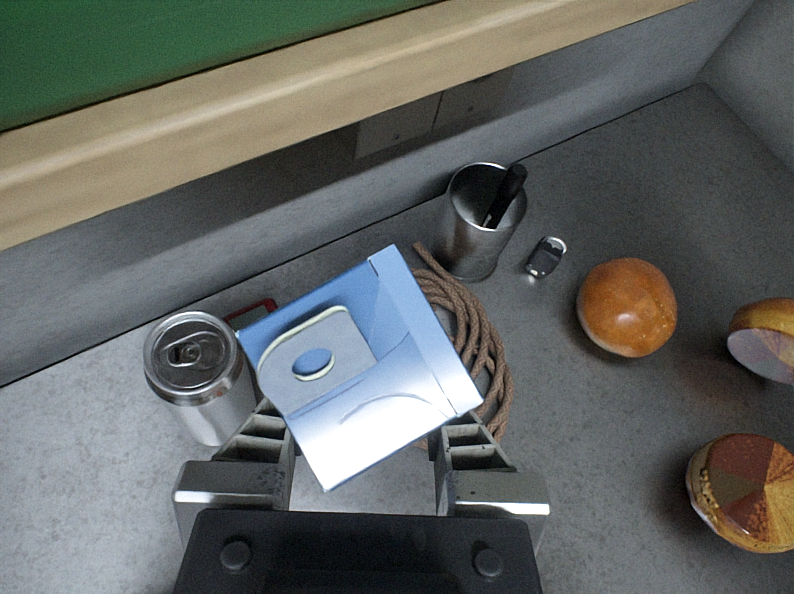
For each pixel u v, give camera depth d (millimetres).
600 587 505
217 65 92
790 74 735
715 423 590
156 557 463
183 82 90
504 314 606
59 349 538
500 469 149
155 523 473
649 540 529
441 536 122
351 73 98
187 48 82
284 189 519
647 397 590
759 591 524
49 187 83
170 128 87
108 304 520
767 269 687
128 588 450
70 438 490
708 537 538
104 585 449
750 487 503
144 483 484
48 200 85
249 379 442
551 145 769
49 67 74
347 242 614
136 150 87
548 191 686
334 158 520
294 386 95
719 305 654
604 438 564
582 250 657
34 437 486
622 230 678
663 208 702
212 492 133
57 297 471
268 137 101
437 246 597
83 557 455
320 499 501
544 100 648
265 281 580
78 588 445
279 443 152
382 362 100
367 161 555
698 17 681
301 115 100
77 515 467
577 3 117
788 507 496
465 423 174
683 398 596
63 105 80
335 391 99
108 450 491
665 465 562
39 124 83
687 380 606
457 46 108
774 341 559
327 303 100
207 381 375
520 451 546
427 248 626
